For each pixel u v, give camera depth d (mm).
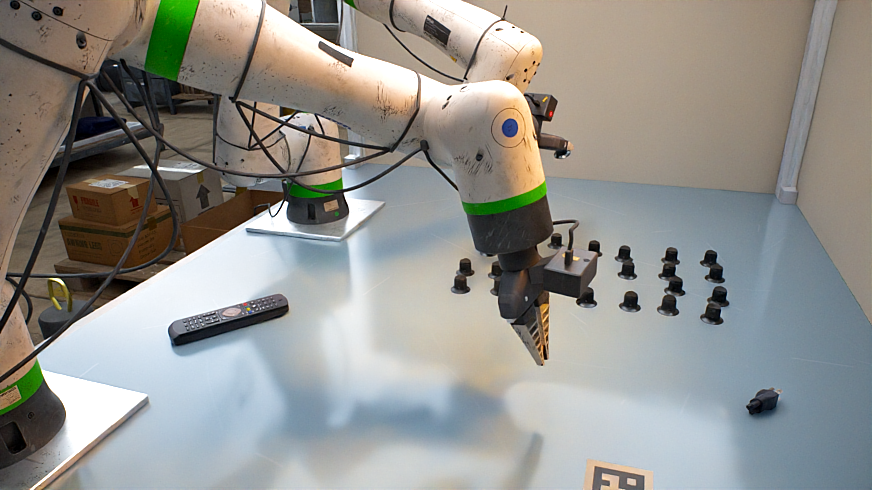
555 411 810
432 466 720
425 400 836
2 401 697
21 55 431
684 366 899
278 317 1053
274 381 881
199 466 725
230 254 1307
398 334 996
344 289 1147
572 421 790
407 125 743
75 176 4579
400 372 898
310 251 1315
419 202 1600
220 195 3179
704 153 1635
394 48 1787
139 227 646
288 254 1302
